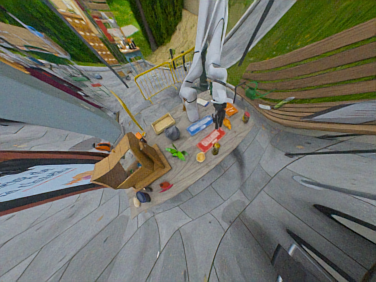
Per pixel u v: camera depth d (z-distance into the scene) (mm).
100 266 1053
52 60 3404
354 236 917
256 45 2963
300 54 1033
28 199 978
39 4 5432
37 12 5474
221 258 864
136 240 1036
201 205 1159
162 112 2040
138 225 1088
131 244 1037
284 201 974
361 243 907
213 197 1190
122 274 984
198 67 430
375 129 873
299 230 905
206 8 342
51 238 1294
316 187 1022
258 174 1153
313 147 1218
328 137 1256
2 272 1272
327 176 1071
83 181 1077
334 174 1080
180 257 907
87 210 1341
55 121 1205
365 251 896
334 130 912
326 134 1278
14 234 1421
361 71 965
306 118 986
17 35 4481
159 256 944
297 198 986
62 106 1133
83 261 1111
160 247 961
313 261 861
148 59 5969
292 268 763
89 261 1095
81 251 1151
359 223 829
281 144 1279
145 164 457
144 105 2345
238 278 837
